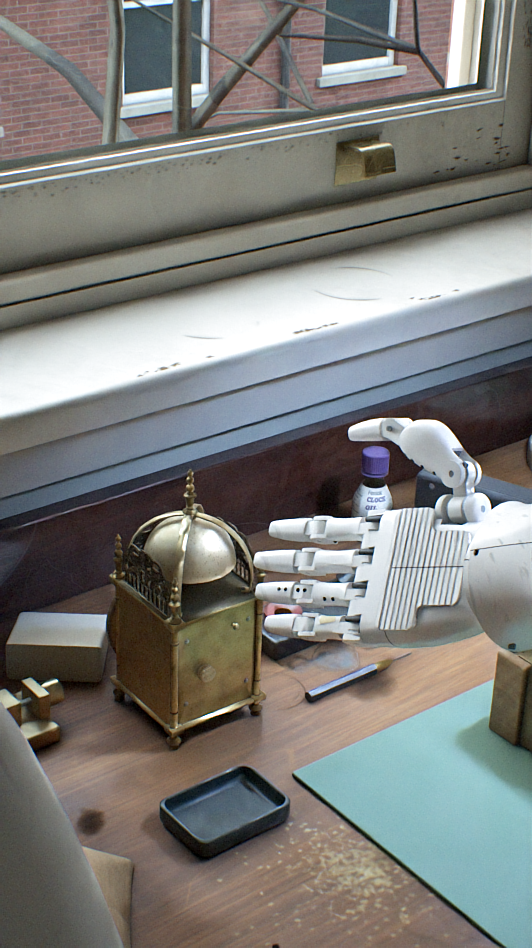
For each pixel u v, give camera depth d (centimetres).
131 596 102.0
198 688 102.1
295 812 97.5
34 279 123.0
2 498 116.3
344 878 92.3
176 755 102.1
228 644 102.2
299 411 132.1
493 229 148.9
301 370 124.7
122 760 101.5
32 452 114.3
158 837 95.0
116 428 118.3
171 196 130.8
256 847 94.5
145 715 105.9
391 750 102.9
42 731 101.9
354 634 89.2
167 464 125.2
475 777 100.7
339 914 89.6
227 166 133.2
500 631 80.9
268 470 126.5
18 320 123.3
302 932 88.3
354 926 88.8
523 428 145.0
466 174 151.5
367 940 87.9
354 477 133.2
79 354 118.9
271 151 135.5
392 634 86.8
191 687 101.7
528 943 87.7
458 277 136.8
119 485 119.0
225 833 93.4
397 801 98.3
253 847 94.4
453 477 86.0
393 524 89.2
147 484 119.3
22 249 123.8
